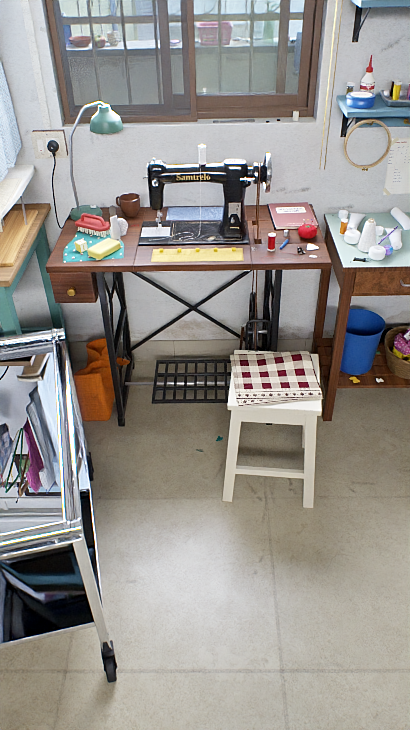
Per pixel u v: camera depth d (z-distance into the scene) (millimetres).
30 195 2227
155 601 1783
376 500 2065
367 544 1926
